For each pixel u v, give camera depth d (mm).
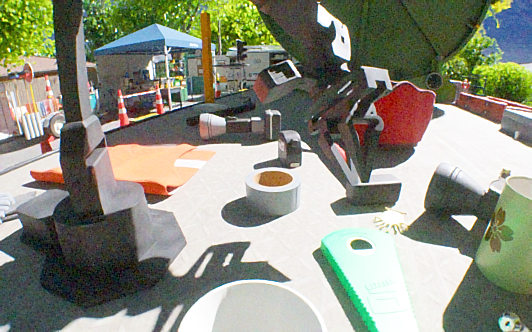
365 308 226
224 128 809
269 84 268
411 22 1977
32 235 320
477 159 662
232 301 151
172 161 627
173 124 1098
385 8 1996
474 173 564
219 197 475
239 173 581
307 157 678
